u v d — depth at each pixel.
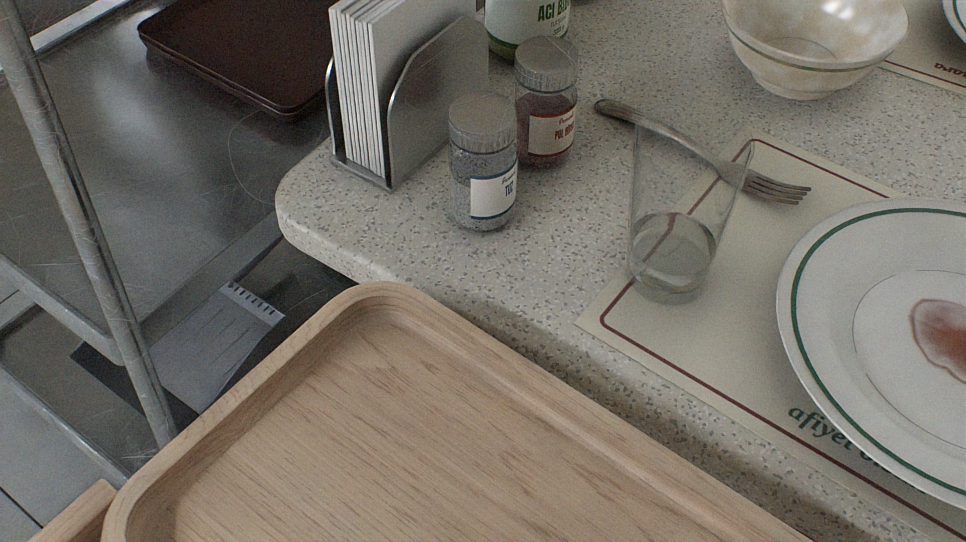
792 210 0.647
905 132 0.709
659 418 0.530
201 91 1.161
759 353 0.560
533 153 0.663
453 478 0.490
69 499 1.343
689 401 0.537
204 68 1.148
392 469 0.494
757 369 0.552
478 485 0.487
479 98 0.598
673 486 0.479
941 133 0.708
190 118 1.123
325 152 0.691
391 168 0.649
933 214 0.616
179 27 1.241
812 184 0.666
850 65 0.673
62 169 0.712
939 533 0.479
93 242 0.767
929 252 0.603
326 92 0.646
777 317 0.551
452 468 0.494
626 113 0.712
